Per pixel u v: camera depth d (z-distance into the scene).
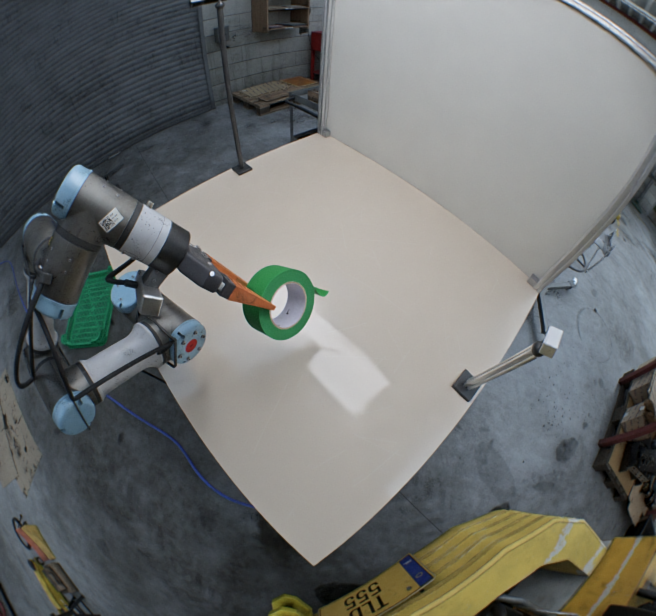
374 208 0.895
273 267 0.455
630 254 2.400
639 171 0.315
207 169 2.342
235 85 3.060
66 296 0.214
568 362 1.595
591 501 1.043
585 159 0.452
